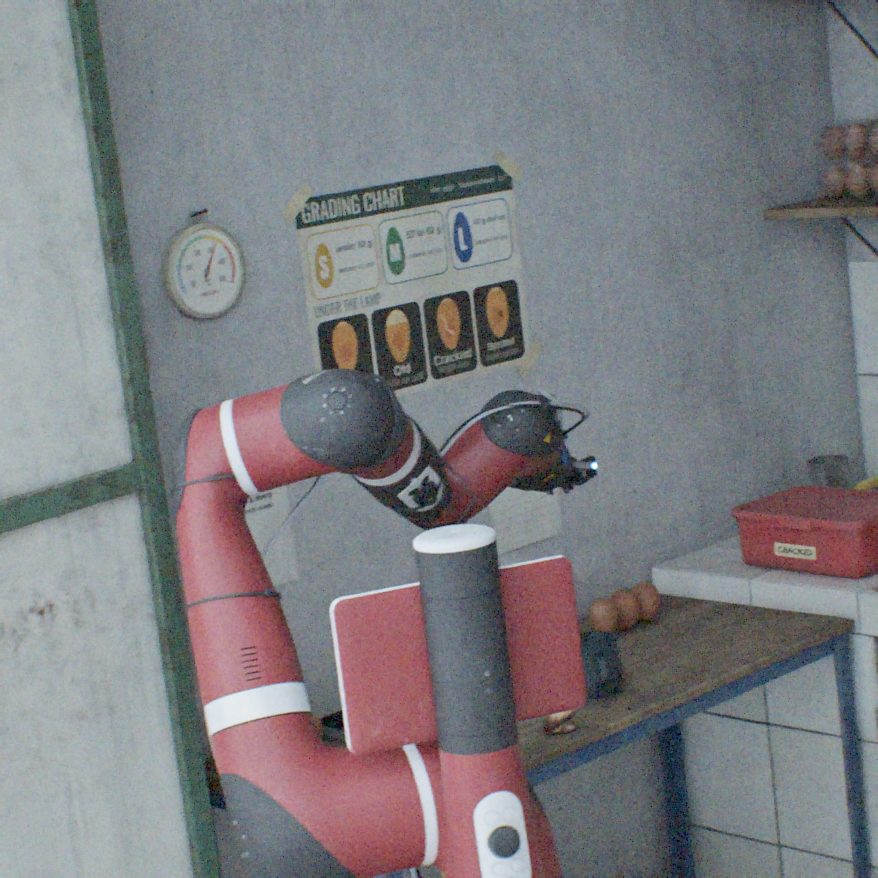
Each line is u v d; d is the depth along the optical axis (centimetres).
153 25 283.9
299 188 301.3
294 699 227.4
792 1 372.1
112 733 252.8
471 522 327.2
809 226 378.4
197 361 291.5
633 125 346.8
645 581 336.2
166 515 256.7
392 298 314.1
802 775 341.7
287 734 225.3
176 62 286.7
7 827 241.5
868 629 324.9
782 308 374.5
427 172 317.6
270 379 300.0
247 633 227.3
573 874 346.3
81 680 249.1
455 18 319.8
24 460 242.1
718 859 358.5
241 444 230.8
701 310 360.2
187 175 288.8
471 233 323.9
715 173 360.8
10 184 239.6
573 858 346.2
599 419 345.0
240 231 295.2
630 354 349.1
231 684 226.2
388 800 224.3
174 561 257.9
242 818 224.4
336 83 305.2
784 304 374.8
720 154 361.4
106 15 278.9
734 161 363.9
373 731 222.3
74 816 249.1
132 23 281.7
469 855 222.5
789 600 334.7
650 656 318.8
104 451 251.1
